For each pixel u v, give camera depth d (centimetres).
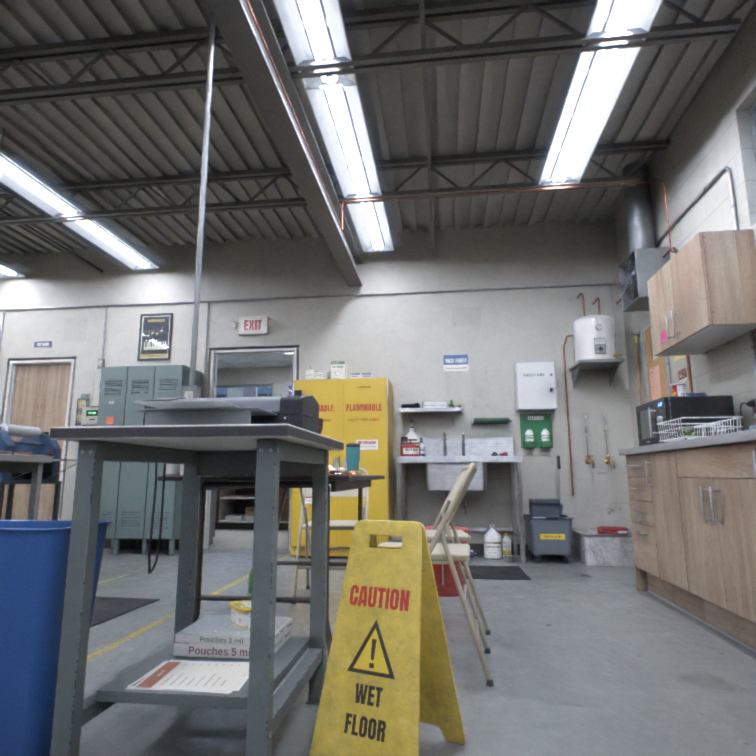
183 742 155.1
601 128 365.3
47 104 387.1
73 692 132.6
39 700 141.9
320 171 410.8
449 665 152.5
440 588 343.1
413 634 138.6
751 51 314.7
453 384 556.1
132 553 534.7
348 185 443.4
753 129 326.8
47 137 425.8
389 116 406.8
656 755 147.5
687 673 208.6
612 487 520.1
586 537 458.9
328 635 208.8
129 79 320.4
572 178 432.3
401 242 589.7
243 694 137.8
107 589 364.9
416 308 574.9
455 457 483.9
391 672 137.2
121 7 311.8
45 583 144.2
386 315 577.7
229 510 812.9
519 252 571.4
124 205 531.6
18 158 456.7
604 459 525.4
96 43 327.9
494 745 153.1
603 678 203.6
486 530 522.5
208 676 149.5
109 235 534.9
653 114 398.7
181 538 196.8
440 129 415.6
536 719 169.4
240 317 592.4
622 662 221.0
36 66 351.9
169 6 306.4
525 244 572.1
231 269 609.4
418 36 327.6
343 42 293.8
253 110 396.2
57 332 623.1
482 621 261.5
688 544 280.4
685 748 151.3
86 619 137.6
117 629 269.6
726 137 344.0
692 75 364.7
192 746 152.8
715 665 217.3
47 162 465.8
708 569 259.6
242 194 511.2
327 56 303.3
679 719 169.3
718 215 356.1
